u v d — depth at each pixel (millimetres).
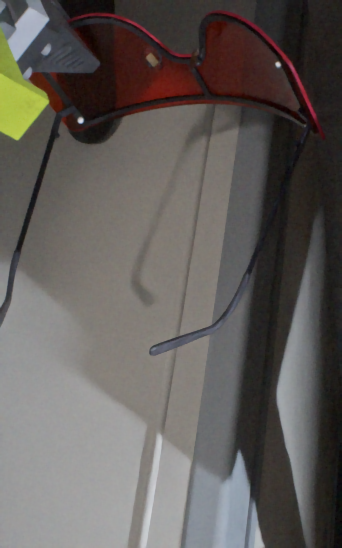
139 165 652
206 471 533
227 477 531
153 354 441
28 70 463
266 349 650
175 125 664
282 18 696
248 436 579
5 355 596
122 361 579
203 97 534
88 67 511
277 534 716
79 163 662
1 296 619
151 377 570
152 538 521
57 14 477
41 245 633
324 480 1057
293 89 465
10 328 605
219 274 597
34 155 673
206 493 527
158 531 522
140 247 618
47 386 580
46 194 654
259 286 607
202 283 596
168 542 518
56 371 584
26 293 616
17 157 675
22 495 547
